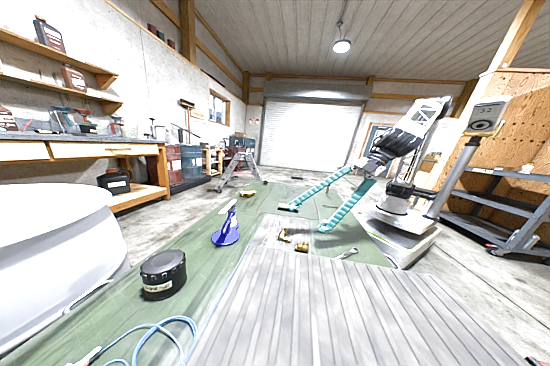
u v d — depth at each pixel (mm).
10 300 257
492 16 2118
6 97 980
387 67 3592
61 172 1271
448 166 1688
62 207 354
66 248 318
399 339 188
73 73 1129
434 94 4079
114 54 1453
